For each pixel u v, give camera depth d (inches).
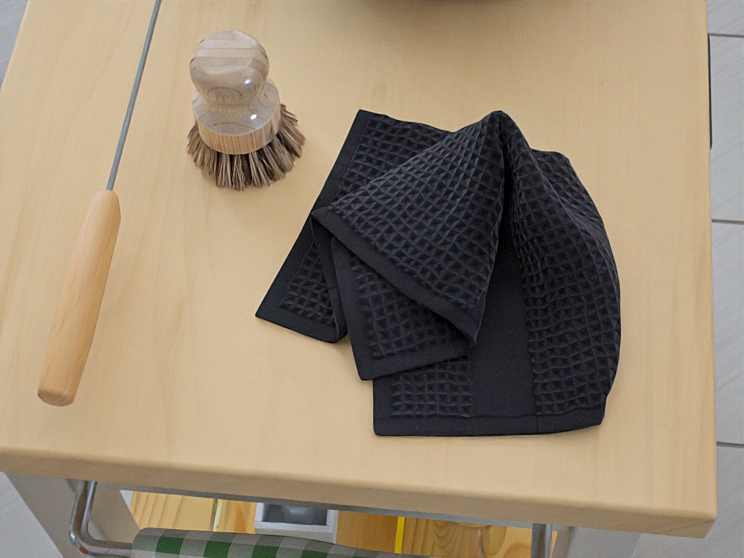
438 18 34.09
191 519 45.37
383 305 29.17
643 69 33.08
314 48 33.71
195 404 28.83
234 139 30.44
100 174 31.94
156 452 28.30
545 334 29.09
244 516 45.37
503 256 30.12
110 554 31.12
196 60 29.38
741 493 64.78
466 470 27.90
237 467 28.08
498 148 29.15
